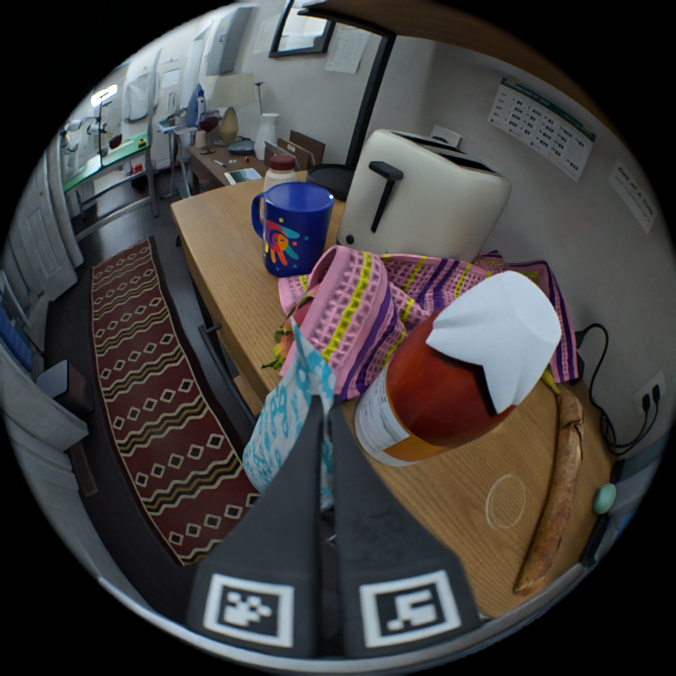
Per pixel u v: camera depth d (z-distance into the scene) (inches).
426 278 12.03
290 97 26.09
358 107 20.49
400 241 11.09
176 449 35.15
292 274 12.66
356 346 8.64
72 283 44.58
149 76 38.12
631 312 9.19
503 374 3.83
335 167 21.98
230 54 25.25
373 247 12.50
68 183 32.92
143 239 60.44
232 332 10.80
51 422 19.29
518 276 4.27
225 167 28.29
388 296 8.95
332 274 7.86
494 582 5.58
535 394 12.10
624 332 10.25
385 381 6.71
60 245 33.63
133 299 48.91
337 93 20.89
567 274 13.88
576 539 6.12
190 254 13.25
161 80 46.97
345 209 13.04
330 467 5.38
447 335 4.61
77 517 14.80
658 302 5.99
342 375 8.75
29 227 18.12
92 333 40.85
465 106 12.95
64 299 42.55
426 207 9.33
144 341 44.27
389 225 11.09
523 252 16.54
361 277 8.17
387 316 9.23
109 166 39.44
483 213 10.21
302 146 27.74
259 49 22.10
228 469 35.82
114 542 18.94
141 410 36.73
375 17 6.20
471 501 8.27
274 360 10.39
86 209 67.52
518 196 14.52
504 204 11.53
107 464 28.39
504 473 9.14
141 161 80.76
